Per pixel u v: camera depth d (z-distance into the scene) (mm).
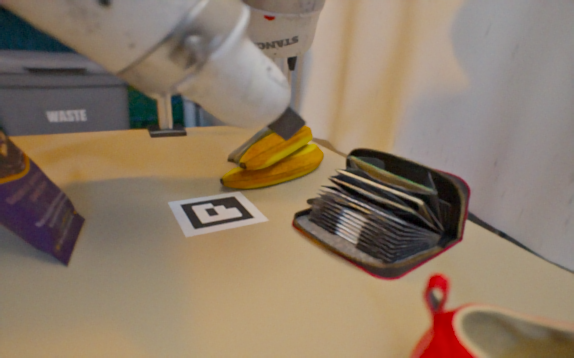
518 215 310
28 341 188
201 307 216
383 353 187
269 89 184
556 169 274
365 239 275
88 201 350
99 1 129
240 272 252
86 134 594
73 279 234
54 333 191
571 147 264
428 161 402
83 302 214
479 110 340
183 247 279
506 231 322
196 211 339
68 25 137
